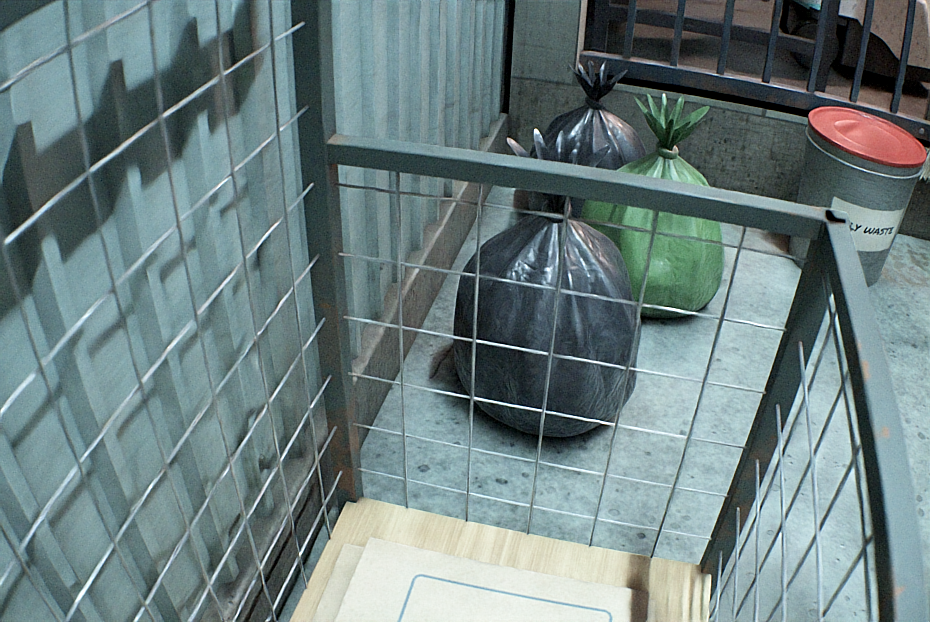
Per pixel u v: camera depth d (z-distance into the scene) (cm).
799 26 242.8
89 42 40.6
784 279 141.2
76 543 47.9
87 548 49.3
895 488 34.4
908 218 156.0
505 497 98.5
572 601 76.1
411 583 77.4
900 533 32.1
